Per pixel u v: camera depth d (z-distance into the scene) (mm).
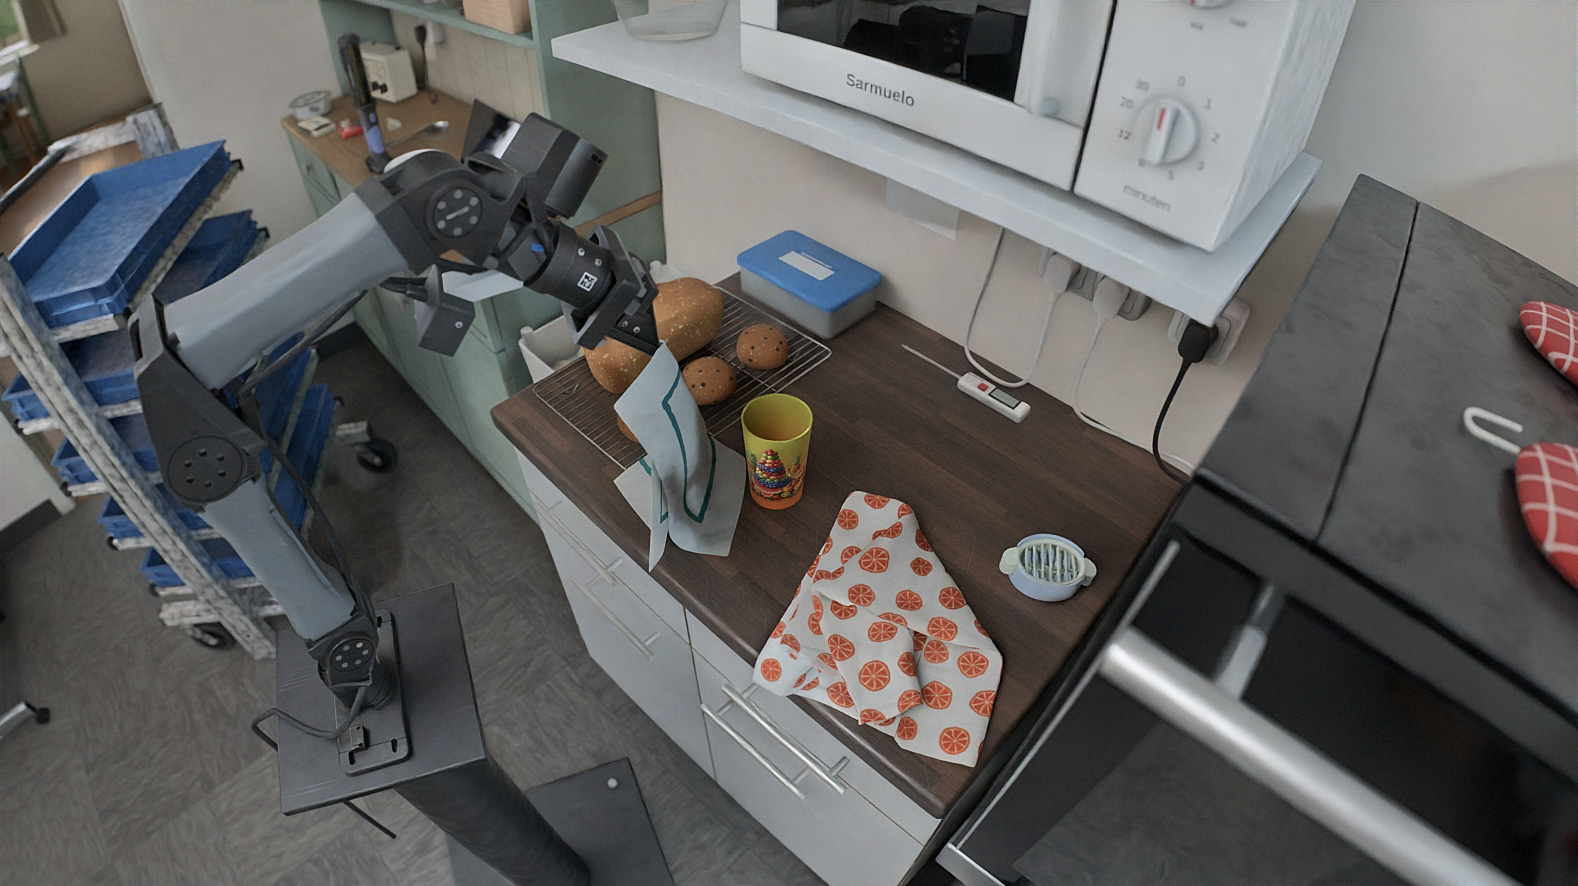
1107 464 992
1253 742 243
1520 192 528
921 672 763
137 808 1301
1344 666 255
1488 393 351
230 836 1304
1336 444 316
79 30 4345
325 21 1871
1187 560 291
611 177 1406
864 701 727
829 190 1201
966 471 976
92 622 1636
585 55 763
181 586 1436
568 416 1029
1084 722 396
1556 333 375
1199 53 382
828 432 1021
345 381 2409
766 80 677
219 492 447
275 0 1751
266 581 529
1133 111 432
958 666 765
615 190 1430
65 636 1589
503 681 1664
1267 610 272
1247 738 244
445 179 475
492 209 505
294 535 538
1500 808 220
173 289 1359
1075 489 958
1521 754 206
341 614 597
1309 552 282
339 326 2484
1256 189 472
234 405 1364
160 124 1288
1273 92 372
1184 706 257
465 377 1690
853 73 569
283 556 529
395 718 679
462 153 1547
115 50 4681
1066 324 1017
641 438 713
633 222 1509
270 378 1700
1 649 1518
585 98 1264
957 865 640
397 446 2196
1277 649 277
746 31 620
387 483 2086
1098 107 447
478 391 1664
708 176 1397
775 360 1069
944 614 799
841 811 936
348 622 612
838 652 763
